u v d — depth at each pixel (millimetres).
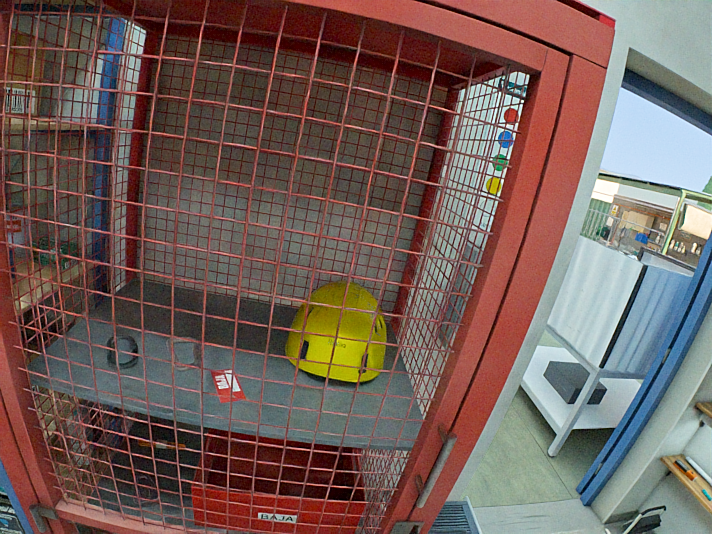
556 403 2383
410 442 569
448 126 834
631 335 1820
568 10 316
